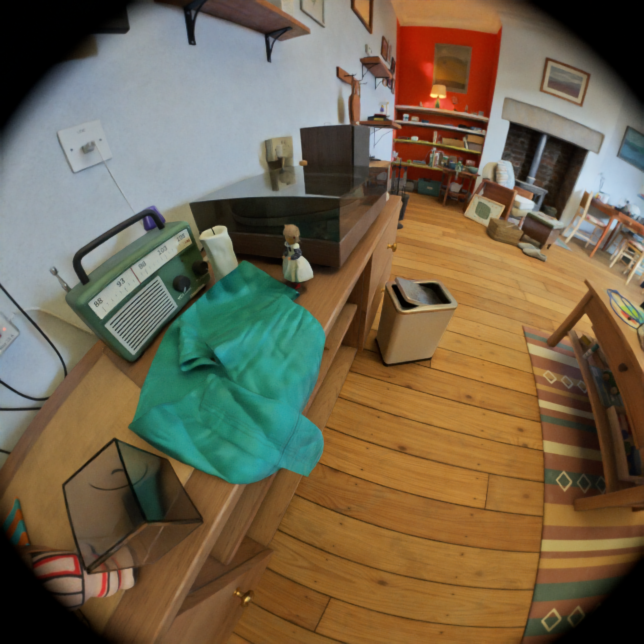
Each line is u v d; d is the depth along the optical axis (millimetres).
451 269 1398
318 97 750
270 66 448
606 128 941
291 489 471
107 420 196
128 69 165
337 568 423
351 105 909
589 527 323
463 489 547
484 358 891
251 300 342
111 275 200
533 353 879
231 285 341
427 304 677
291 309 299
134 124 248
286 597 359
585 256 1788
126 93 195
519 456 582
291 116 663
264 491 311
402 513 524
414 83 1907
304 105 696
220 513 148
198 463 166
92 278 193
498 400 746
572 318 736
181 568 107
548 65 850
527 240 1890
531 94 1226
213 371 251
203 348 265
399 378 856
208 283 391
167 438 175
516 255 1604
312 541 480
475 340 966
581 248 1966
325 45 591
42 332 201
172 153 359
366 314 638
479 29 991
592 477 438
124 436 185
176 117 318
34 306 198
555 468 512
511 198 1704
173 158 368
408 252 1554
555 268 1491
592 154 1272
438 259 1488
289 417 222
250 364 251
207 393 222
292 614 322
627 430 389
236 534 257
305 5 358
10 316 152
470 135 2004
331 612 329
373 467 632
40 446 149
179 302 322
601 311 555
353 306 615
